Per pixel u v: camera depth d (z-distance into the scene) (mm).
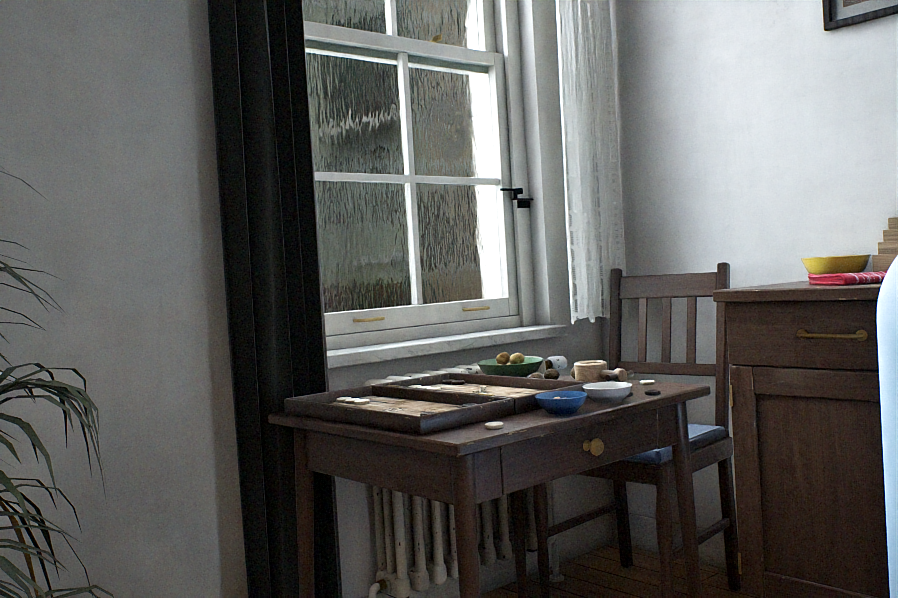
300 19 2015
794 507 1956
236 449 2034
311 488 1866
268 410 1957
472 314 2646
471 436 1473
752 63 2453
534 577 2644
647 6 2703
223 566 2006
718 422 2413
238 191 1907
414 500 2207
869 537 1834
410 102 2515
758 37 2435
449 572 2291
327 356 2146
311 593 1871
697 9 2573
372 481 1676
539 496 2384
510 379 1994
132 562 1868
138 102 1898
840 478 1873
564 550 2768
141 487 1884
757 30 2436
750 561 2040
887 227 2206
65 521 1780
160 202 1926
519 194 2726
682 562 2697
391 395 1944
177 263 1949
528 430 1518
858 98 2240
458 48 2631
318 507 2056
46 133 1771
